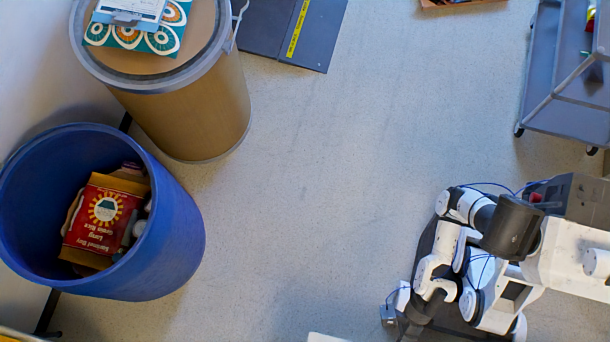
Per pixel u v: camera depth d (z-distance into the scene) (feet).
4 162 5.783
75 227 6.541
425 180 8.481
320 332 7.704
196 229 7.107
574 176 4.085
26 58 5.698
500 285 5.451
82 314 7.749
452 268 7.477
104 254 6.466
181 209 6.285
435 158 8.606
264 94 8.952
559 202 3.917
